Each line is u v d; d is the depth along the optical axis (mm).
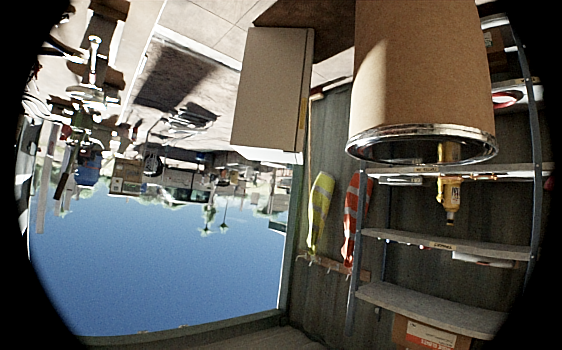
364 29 928
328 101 2378
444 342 984
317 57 1842
